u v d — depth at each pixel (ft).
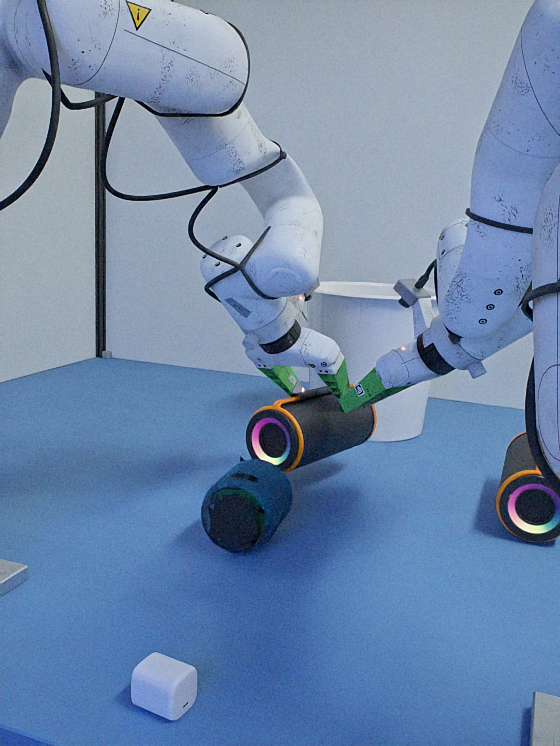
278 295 2.876
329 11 5.252
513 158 2.151
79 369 5.860
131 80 1.995
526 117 2.056
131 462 3.739
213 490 2.707
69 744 1.748
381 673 2.082
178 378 5.708
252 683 2.009
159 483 3.466
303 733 1.823
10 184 5.167
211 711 1.888
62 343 5.925
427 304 3.024
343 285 4.831
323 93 5.366
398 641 2.246
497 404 5.307
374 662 2.132
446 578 2.664
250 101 5.570
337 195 5.458
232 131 2.431
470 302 2.398
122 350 6.348
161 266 6.076
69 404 4.794
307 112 5.431
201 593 2.475
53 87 1.816
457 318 2.467
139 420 4.502
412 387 4.257
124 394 5.126
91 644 2.154
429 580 2.642
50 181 5.564
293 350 3.174
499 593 2.572
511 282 2.317
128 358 6.341
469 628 2.338
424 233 5.283
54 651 2.112
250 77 5.538
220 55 2.102
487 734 1.851
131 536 2.885
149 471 3.621
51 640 2.165
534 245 1.437
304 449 3.157
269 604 2.426
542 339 1.390
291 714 1.891
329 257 5.560
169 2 2.005
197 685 1.990
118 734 1.789
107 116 6.016
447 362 2.869
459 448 4.242
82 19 1.860
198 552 2.776
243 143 2.469
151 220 6.036
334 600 2.471
